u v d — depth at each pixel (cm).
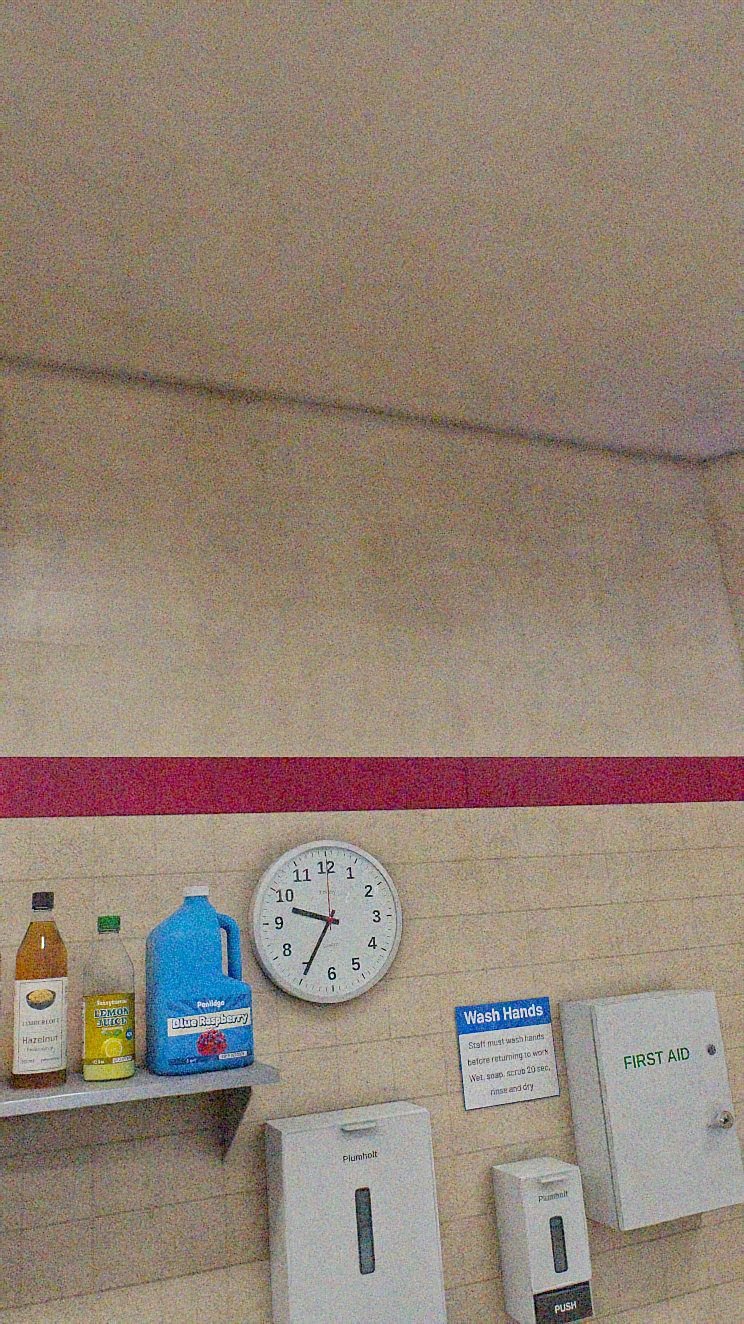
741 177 154.0
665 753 217.9
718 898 211.0
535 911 193.1
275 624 191.1
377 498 209.8
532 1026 184.7
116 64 125.8
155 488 190.4
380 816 186.8
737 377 213.0
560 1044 186.1
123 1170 151.2
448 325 187.1
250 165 144.5
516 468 227.6
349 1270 148.1
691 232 166.0
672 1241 182.1
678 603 233.7
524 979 187.5
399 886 183.8
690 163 150.4
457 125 140.0
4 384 185.2
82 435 188.0
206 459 196.8
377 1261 150.1
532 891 194.2
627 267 174.0
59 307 172.8
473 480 221.5
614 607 225.6
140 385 196.4
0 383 184.9
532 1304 158.1
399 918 177.6
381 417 217.1
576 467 235.0
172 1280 148.8
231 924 156.7
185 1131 156.3
